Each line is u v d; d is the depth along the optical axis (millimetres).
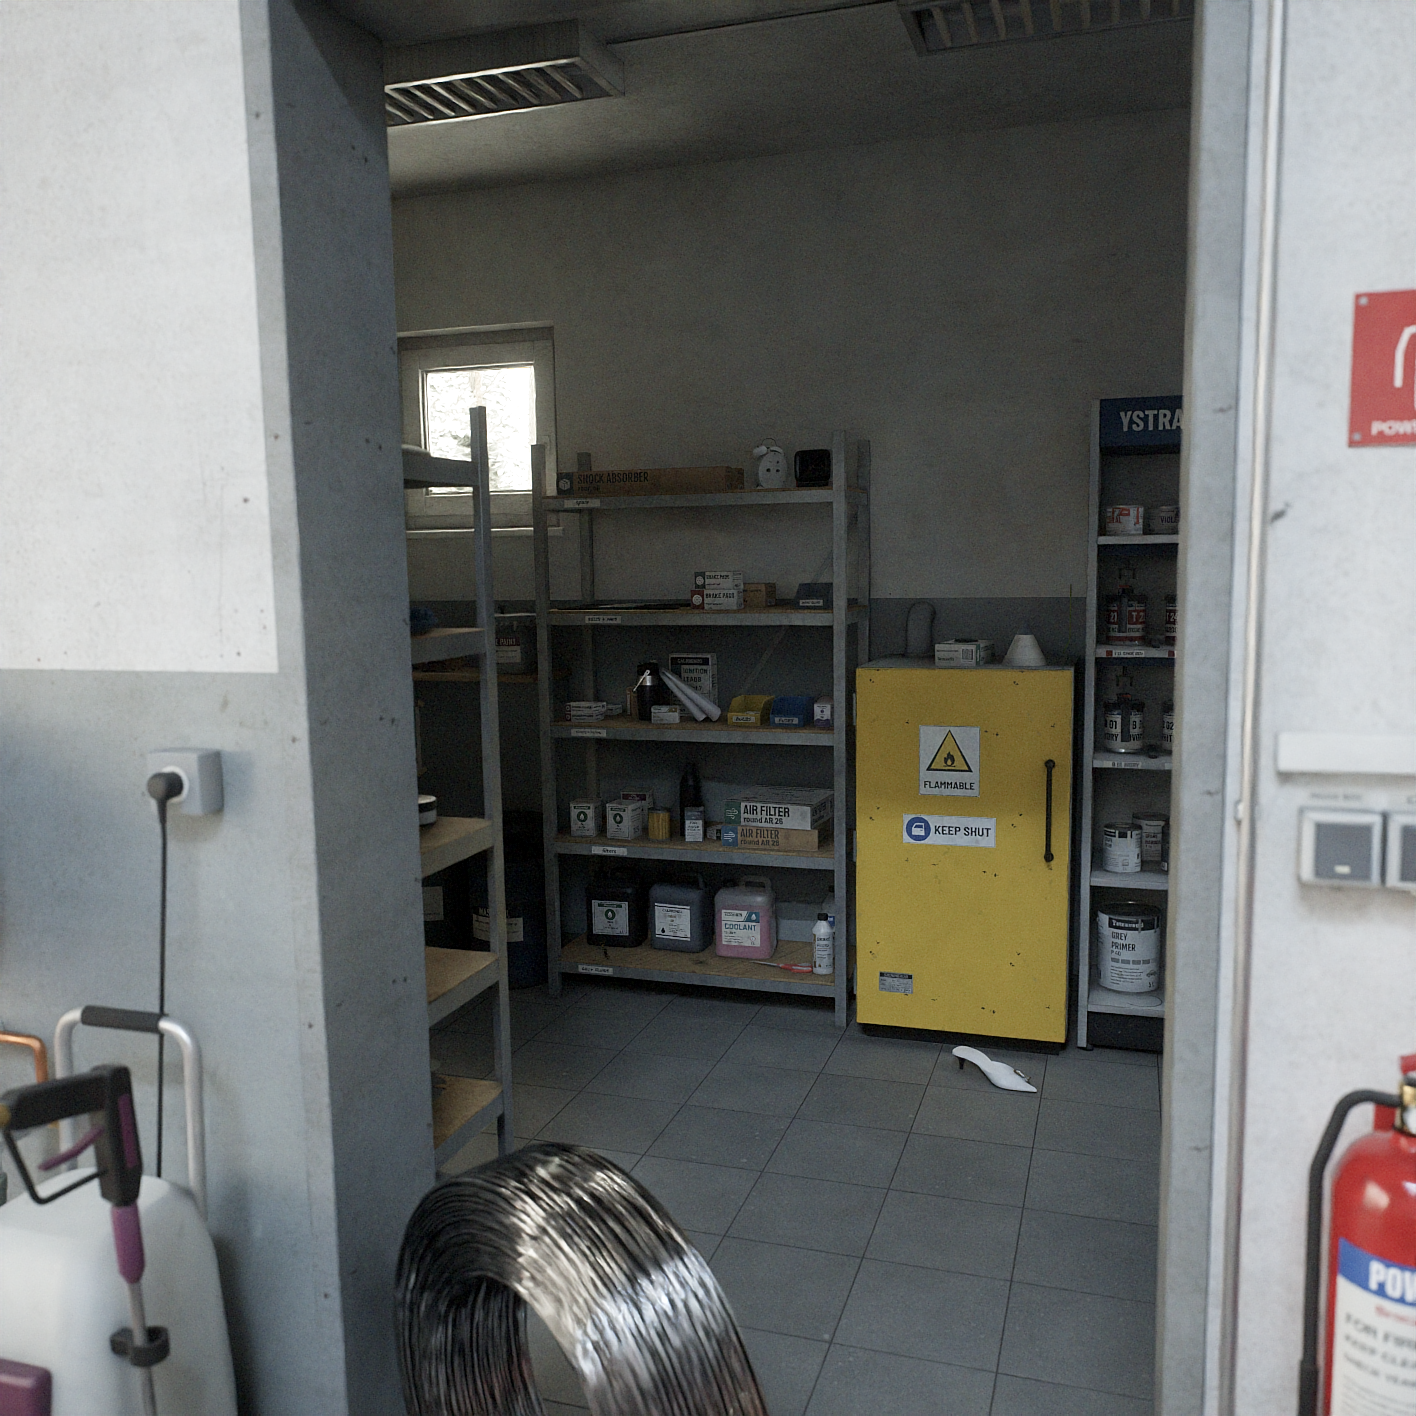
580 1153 1695
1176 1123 1416
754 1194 2909
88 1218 1641
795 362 4108
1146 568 3831
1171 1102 1417
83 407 1769
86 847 1865
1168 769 3517
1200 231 1298
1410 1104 1239
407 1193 1975
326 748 1748
